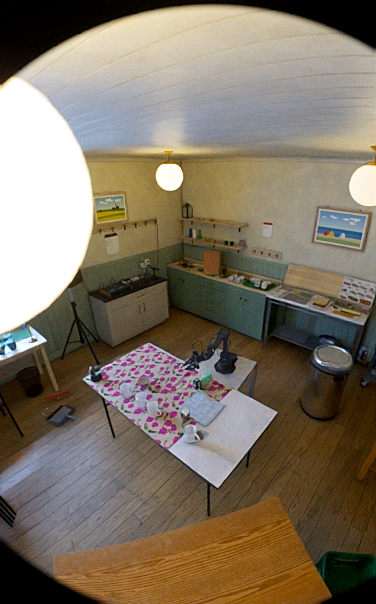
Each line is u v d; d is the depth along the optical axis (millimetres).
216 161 3987
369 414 2893
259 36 409
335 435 2662
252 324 4119
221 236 4447
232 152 3016
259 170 3633
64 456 2399
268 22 349
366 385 3257
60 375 3426
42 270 237
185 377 2357
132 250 4216
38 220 209
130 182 3812
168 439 1798
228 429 1879
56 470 2263
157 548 1022
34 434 2591
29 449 2429
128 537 1819
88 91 711
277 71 585
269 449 2536
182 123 1299
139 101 867
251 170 3704
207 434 1840
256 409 2044
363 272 3286
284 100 840
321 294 3583
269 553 1007
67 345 3815
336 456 2446
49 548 1667
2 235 188
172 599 843
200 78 656
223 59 527
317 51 448
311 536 1828
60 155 223
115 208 3749
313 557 1691
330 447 2538
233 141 2016
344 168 2979
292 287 3814
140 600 828
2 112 168
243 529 1099
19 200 190
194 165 4257
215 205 4297
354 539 1776
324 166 3107
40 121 202
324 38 382
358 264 3290
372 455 2041
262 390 3253
